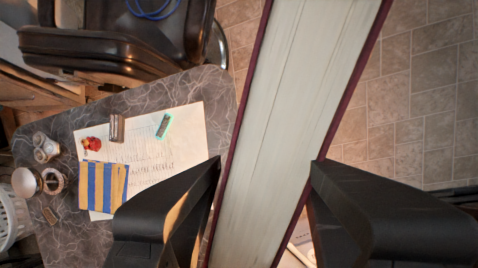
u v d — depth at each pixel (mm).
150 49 645
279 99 100
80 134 558
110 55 586
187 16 697
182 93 477
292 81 96
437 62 1042
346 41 88
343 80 92
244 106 101
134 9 871
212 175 125
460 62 1023
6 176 1836
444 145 1097
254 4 1168
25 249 1954
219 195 122
